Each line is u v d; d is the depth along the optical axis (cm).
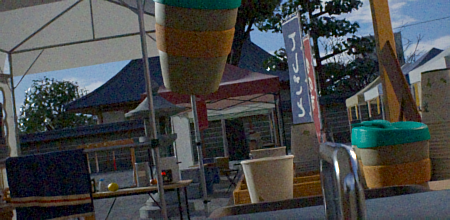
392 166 66.4
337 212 22.7
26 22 416.3
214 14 55.7
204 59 57.6
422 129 66.9
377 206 25.6
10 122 438.9
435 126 94.4
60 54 447.3
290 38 630.4
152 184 477.9
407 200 26.1
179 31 56.2
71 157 253.9
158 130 839.3
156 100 844.7
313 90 761.1
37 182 254.0
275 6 2888.5
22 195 253.5
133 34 439.7
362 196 14.5
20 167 254.3
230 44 59.3
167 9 56.0
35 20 423.3
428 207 23.1
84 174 253.4
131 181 2002.5
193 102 434.5
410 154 66.1
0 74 435.2
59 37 447.9
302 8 3836.3
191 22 55.6
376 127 71.9
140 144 253.1
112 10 445.9
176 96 1010.9
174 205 823.2
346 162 14.8
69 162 253.7
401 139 65.8
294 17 613.2
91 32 446.5
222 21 56.6
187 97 1009.7
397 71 115.5
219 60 58.8
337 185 14.8
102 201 1251.0
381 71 156.1
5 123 432.8
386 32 154.5
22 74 448.1
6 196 347.0
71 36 447.4
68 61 446.9
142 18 255.5
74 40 447.2
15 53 445.9
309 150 131.5
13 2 257.5
